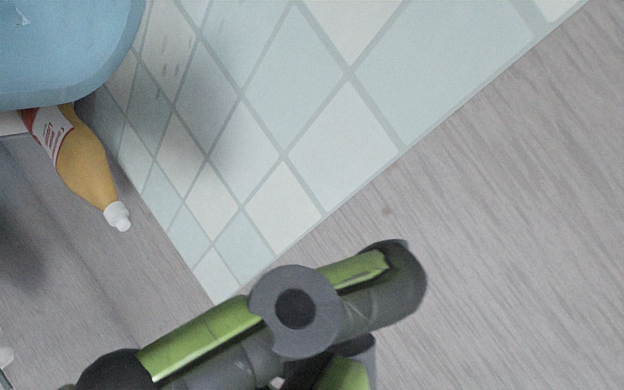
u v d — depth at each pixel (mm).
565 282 198
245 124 304
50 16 297
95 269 771
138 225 532
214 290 463
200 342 52
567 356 214
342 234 286
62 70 304
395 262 56
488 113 188
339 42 223
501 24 169
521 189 193
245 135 309
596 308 194
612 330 193
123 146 459
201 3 280
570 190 179
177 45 317
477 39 178
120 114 430
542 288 207
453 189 216
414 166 225
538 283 207
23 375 672
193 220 424
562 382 222
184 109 348
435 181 221
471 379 265
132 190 496
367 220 265
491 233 212
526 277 210
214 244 416
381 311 56
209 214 397
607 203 172
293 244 328
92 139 379
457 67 188
